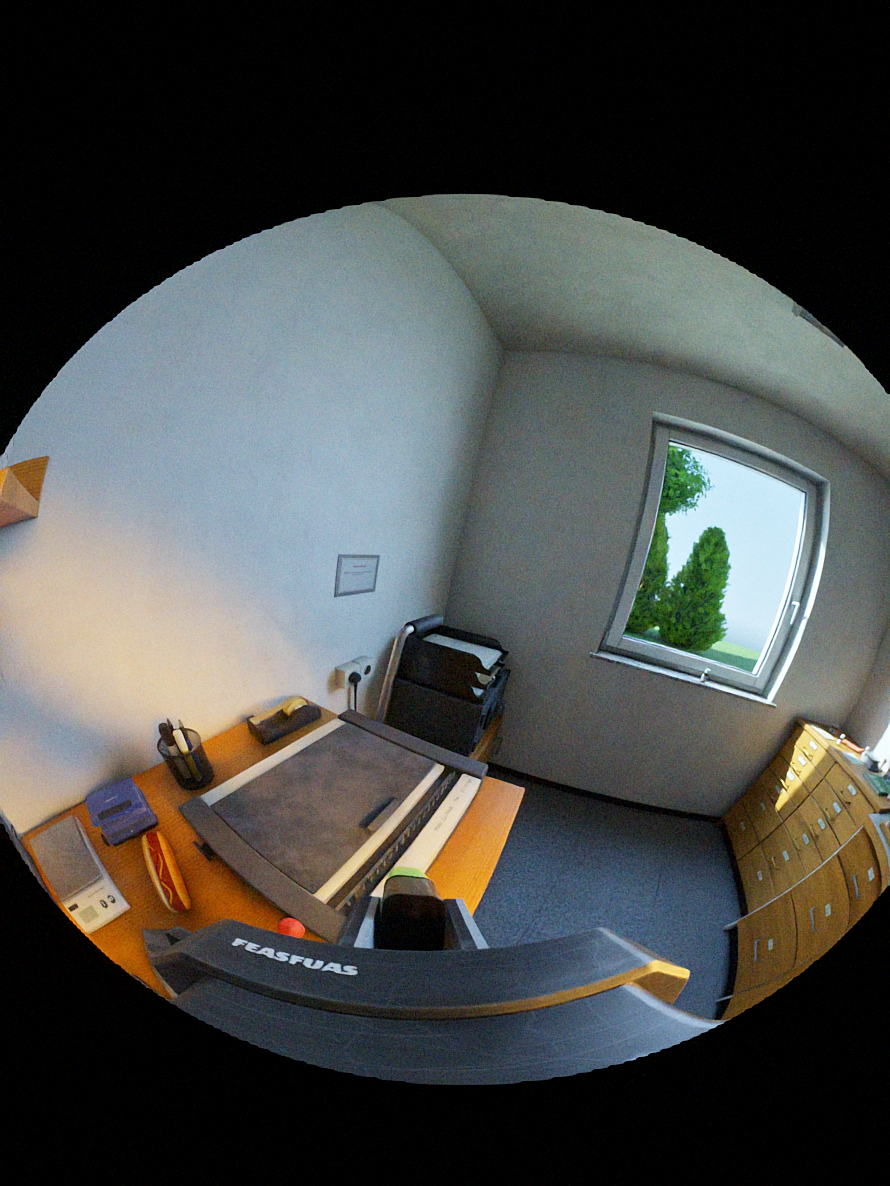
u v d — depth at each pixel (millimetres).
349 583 776
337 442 535
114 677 269
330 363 384
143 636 313
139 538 262
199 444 279
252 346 226
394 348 487
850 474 458
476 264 325
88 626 216
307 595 654
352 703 954
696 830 1163
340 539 687
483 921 718
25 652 106
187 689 413
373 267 214
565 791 1516
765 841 709
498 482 1211
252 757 457
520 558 1282
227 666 495
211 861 229
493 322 718
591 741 1392
